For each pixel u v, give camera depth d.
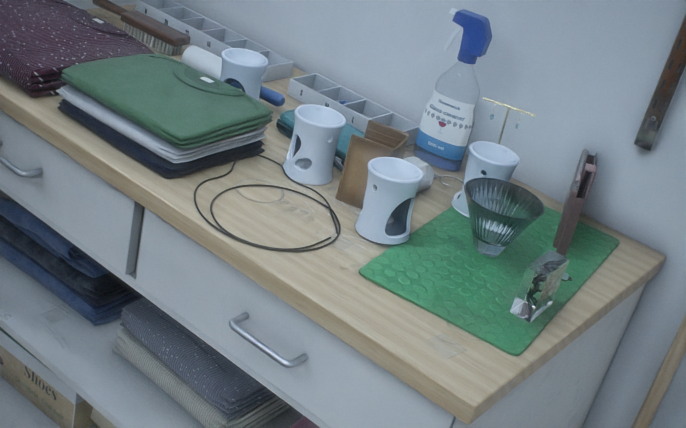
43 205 1.546
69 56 1.540
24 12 1.670
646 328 1.552
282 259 1.233
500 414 1.192
